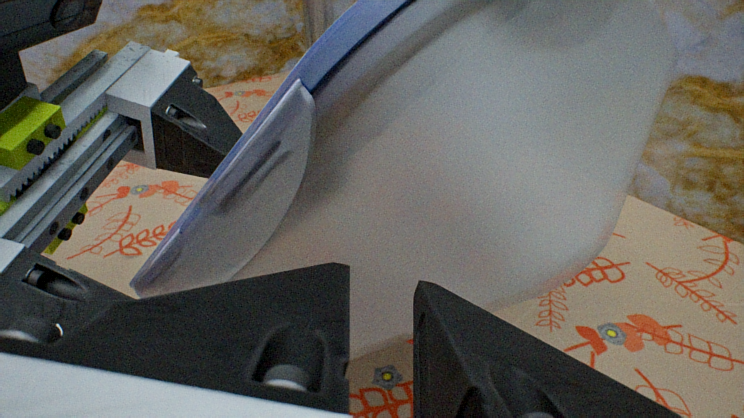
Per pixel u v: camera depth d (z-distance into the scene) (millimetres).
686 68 463
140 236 487
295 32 901
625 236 487
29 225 185
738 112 442
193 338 59
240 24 833
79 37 701
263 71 896
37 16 184
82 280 169
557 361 80
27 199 186
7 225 177
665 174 512
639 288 423
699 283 429
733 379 345
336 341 68
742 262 453
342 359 63
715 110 455
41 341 52
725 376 347
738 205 467
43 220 189
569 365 80
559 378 73
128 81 229
